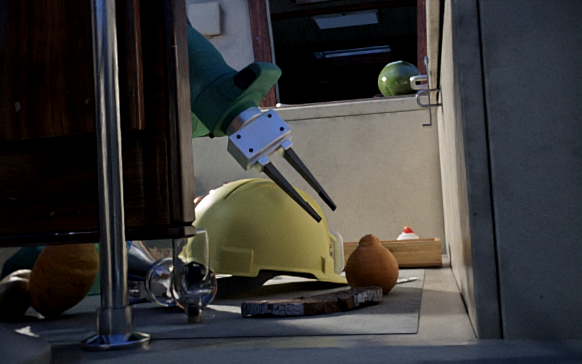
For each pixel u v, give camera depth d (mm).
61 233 707
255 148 942
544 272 553
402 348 536
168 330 697
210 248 961
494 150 566
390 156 1781
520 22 567
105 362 546
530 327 553
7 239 716
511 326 556
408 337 590
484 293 566
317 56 4459
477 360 480
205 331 676
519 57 566
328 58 4720
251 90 947
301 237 989
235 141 942
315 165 1818
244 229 960
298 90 5381
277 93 2531
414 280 1071
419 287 976
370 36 4017
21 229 715
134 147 695
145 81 697
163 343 627
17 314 846
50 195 711
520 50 566
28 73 678
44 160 714
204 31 2554
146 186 691
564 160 555
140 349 603
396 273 898
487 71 570
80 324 780
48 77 673
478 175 572
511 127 564
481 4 574
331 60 4715
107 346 601
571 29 559
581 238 549
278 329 664
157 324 745
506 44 568
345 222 1795
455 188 830
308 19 3616
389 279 887
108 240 626
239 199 985
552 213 555
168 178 687
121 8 662
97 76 637
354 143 1801
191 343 619
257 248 955
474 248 570
